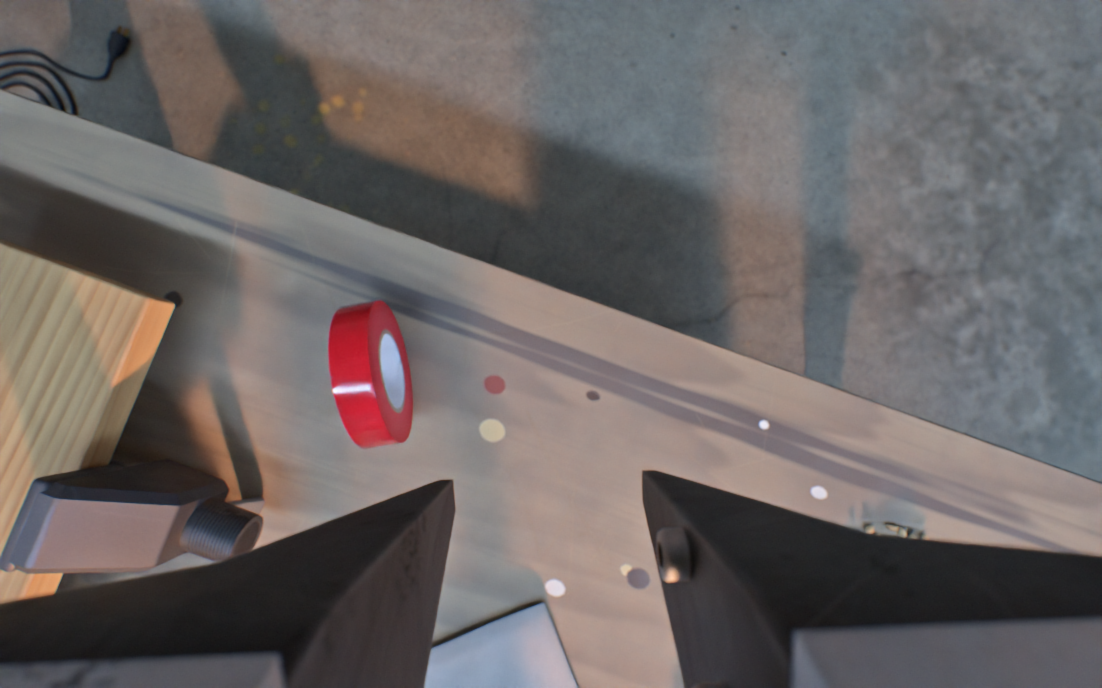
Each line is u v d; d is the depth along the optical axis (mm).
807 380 323
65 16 1115
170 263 328
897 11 1118
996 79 1107
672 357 324
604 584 314
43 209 331
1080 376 1061
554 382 323
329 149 1094
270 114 1100
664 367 324
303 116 1100
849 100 1103
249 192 332
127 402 265
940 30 1115
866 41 1113
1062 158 1094
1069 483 319
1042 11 1118
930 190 1089
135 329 255
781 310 1070
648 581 314
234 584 51
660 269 1076
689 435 321
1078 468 1047
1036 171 1092
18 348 254
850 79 1107
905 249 1080
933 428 321
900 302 1072
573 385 323
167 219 330
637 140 1096
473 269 328
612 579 314
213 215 331
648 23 1115
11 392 253
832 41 1113
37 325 255
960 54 1111
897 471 319
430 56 1110
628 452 320
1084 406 1056
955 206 1087
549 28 1114
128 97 1102
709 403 322
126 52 1110
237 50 1110
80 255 329
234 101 1102
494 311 326
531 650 305
